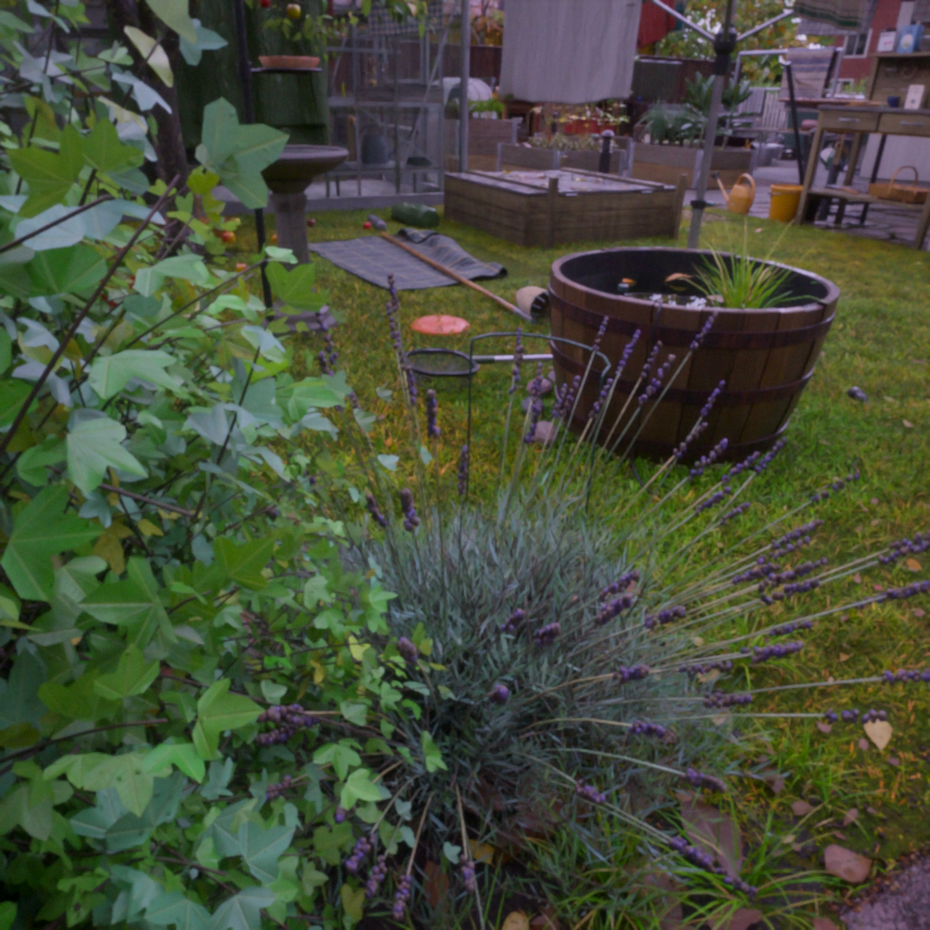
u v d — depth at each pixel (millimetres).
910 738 1025
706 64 15901
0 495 363
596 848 831
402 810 679
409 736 830
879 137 9050
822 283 1779
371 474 1662
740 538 1469
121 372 191
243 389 346
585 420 1818
